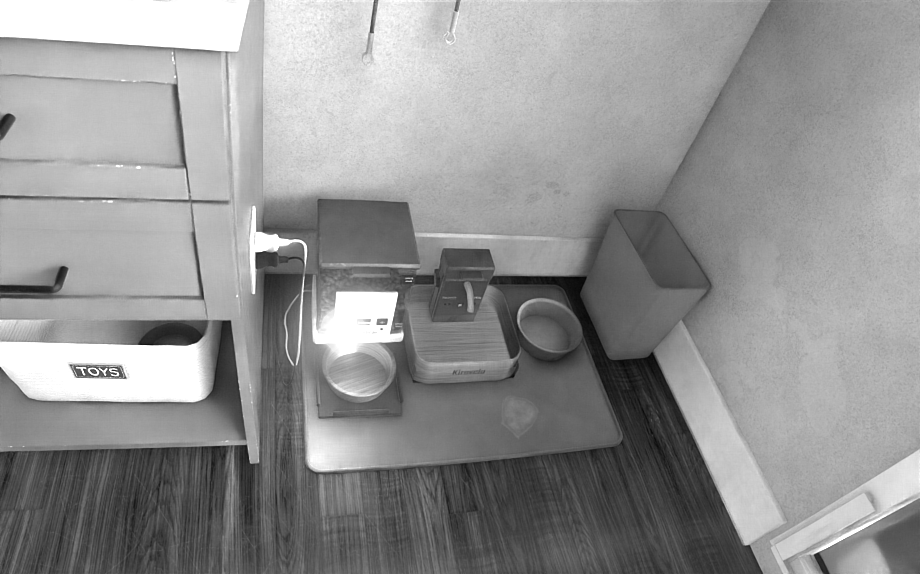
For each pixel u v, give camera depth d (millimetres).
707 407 1303
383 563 987
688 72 1234
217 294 680
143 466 1001
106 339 1051
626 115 1292
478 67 1131
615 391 1395
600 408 1344
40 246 578
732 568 1119
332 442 1131
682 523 1173
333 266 1023
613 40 1141
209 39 437
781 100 1116
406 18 1025
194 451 1047
